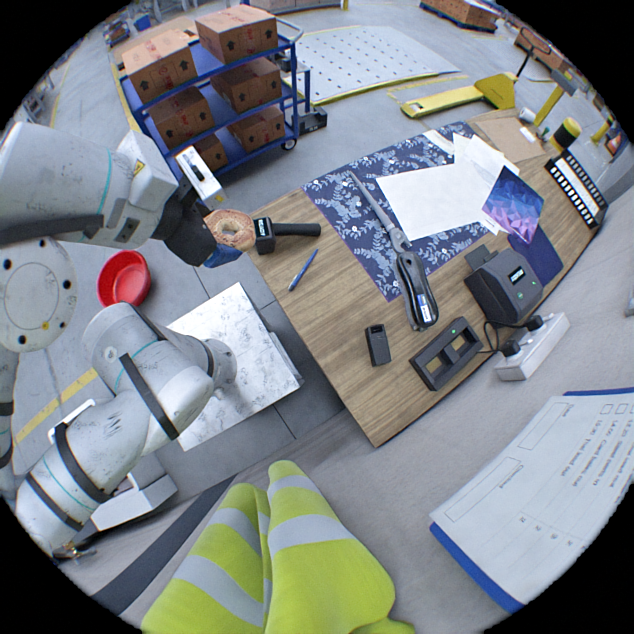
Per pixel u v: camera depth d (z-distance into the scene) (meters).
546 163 0.841
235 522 0.354
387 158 0.828
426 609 0.151
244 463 1.417
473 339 0.672
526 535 0.131
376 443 0.652
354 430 0.964
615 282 0.410
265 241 0.675
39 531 0.151
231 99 1.244
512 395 0.444
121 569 0.528
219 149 1.484
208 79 2.070
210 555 0.262
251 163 1.817
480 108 2.058
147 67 0.765
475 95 1.994
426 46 2.324
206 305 0.783
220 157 1.546
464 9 2.172
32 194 0.130
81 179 0.166
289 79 1.991
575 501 0.119
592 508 0.094
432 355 0.654
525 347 0.495
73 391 1.461
